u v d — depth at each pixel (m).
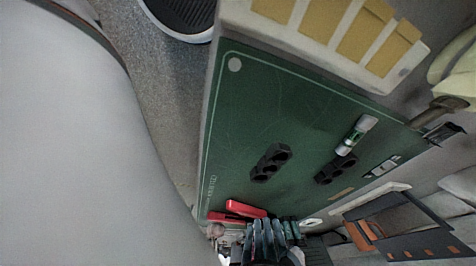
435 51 0.070
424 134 0.121
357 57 0.061
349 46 0.058
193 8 0.455
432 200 0.271
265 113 0.101
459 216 0.230
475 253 0.135
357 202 0.244
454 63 0.064
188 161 1.495
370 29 0.053
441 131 0.112
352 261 0.402
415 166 0.172
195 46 0.742
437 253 0.162
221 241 0.590
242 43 0.069
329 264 0.436
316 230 0.487
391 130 0.116
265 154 0.133
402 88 0.088
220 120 0.104
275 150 0.112
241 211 0.204
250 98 0.092
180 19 0.477
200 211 0.255
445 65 0.069
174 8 0.451
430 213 0.174
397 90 0.089
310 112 0.100
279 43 0.060
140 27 0.656
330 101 0.094
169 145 1.312
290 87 0.087
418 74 0.080
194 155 1.423
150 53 0.750
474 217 0.208
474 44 0.057
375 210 0.226
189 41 0.550
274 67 0.078
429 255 0.169
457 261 0.218
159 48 0.735
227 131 0.112
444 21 0.060
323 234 0.544
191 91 0.938
